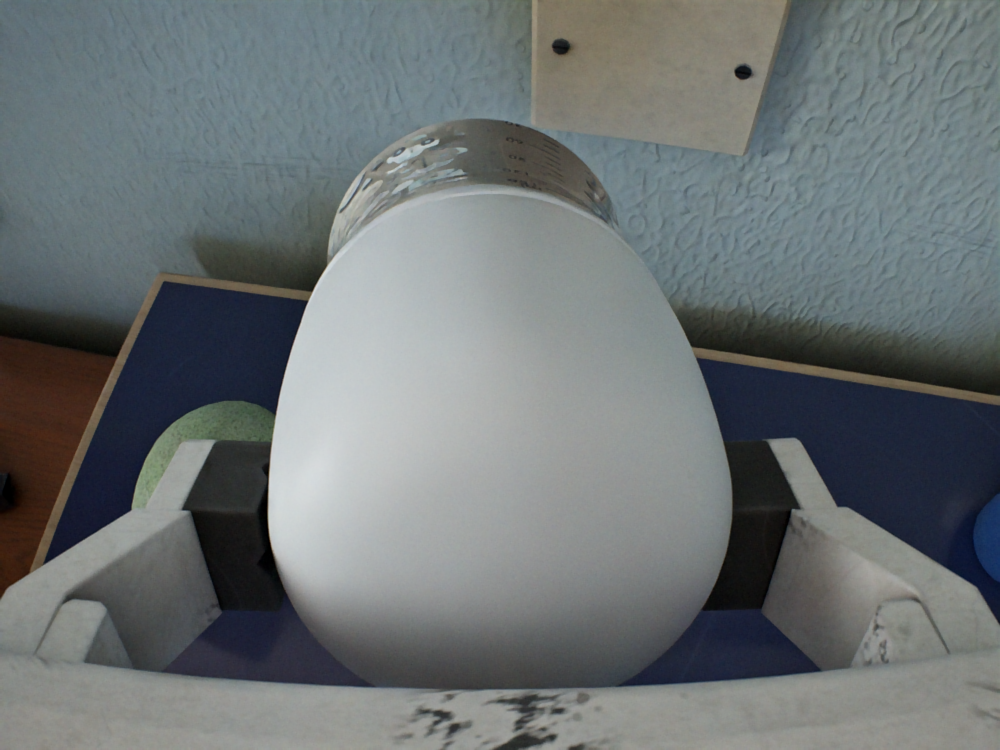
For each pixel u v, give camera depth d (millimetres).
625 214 311
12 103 311
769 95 244
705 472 77
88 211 380
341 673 267
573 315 78
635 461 72
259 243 378
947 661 56
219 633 274
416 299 82
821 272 316
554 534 72
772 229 300
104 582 76
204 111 301
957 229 274
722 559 84
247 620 277
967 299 307
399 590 75
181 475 93
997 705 50
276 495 80
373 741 51
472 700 56
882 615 70
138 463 311
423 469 70
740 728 52
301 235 366
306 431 77
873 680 55
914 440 306
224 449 98
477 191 110
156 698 54
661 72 239
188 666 267
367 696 56
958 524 286
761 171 275
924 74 219
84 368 463
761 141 262
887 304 323
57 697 52
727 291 341
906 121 237
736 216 298
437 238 94
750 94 239
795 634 91
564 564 73
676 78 240
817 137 254
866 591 79
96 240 404
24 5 258
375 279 90
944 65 214
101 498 303
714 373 326
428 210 105
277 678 265
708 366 328
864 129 246
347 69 271
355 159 313
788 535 88
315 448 75
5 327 538
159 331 346
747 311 350
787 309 343
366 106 285
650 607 78
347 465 73
